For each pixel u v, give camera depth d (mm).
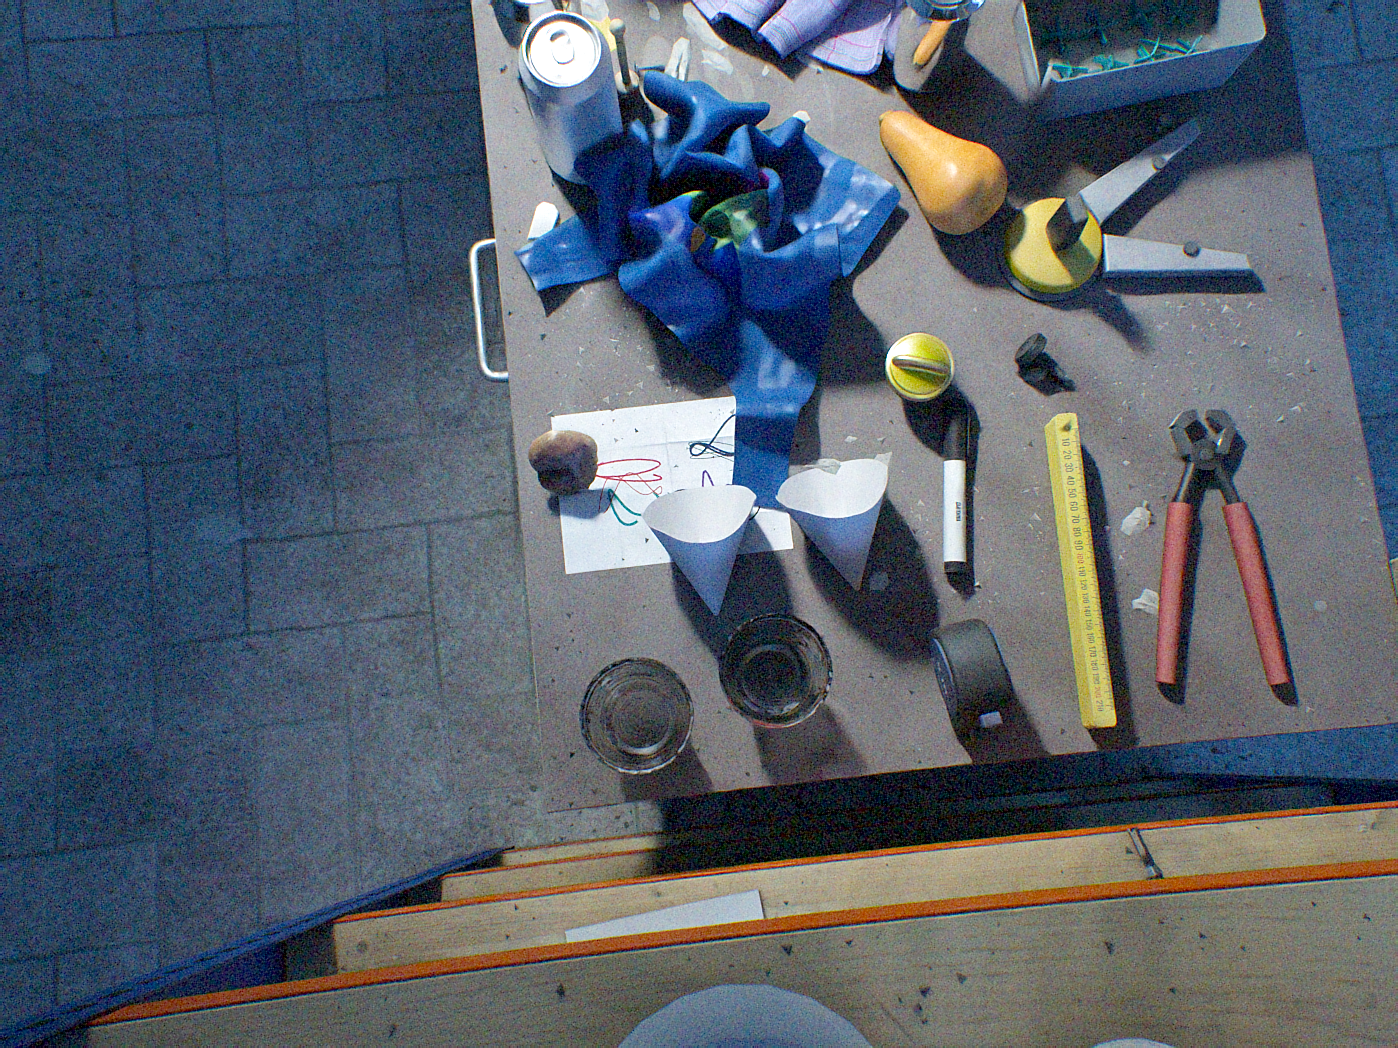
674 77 1150
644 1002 624
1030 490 1090
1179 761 1840
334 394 1936
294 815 1840
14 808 1847
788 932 630
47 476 1920
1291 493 1088
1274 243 1122
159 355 1948
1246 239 1123
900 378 1066
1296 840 997
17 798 1849
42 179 1992
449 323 1952
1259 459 1092
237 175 1991
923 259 1123
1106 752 1843
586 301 1120
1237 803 1367
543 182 1138
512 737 1854
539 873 1362
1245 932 627
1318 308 1112
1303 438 1095
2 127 2005
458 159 1993
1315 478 1089
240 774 1850
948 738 1058
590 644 1073
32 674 1875
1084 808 1367
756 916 984
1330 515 1084
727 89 1150
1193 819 1026
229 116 2006
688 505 1089
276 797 1844
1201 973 624
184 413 1934
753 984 625
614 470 1096
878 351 1111
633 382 1108
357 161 1994
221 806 1843
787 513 1089
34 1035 588
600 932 983
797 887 994
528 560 1085
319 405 1934
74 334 1954
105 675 1874
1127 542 1082
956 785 1837
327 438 1926
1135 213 1127
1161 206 1128
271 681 1870
